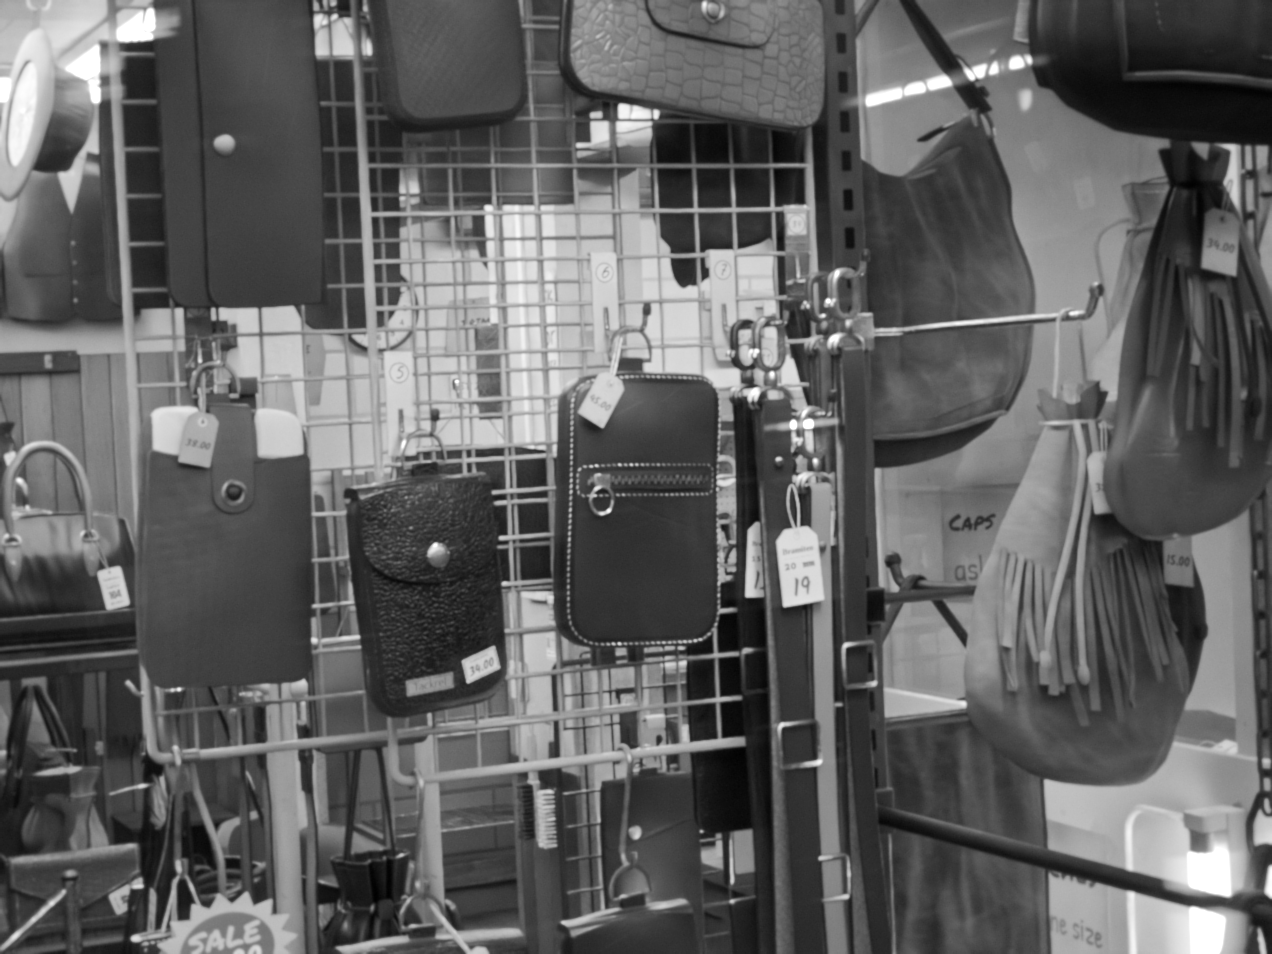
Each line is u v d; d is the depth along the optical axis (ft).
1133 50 3.570
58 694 13.674
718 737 4.813
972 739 5.339
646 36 4.507
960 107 6.568
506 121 4.442
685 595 4.570
